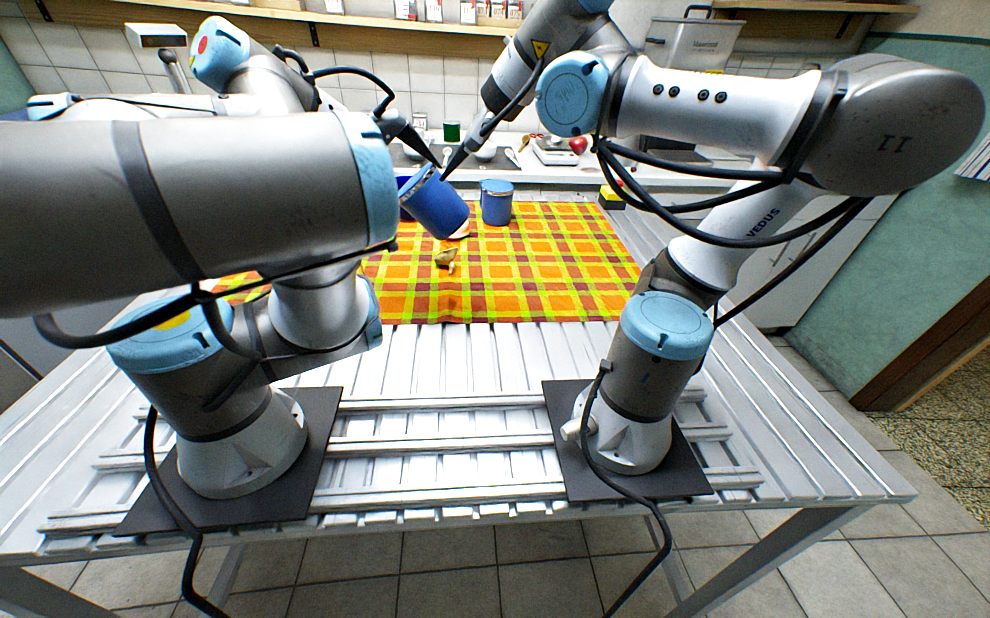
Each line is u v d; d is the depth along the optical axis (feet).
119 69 4.992
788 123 0.855
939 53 4.789
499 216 3.271
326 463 1.565
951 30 4.681
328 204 0.602
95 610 1.981
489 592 3.644
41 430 1.630
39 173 0.453
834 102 0.803
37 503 1.411
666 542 1.327
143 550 1.367
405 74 5.270
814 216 5.194
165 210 0.505
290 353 1.208
